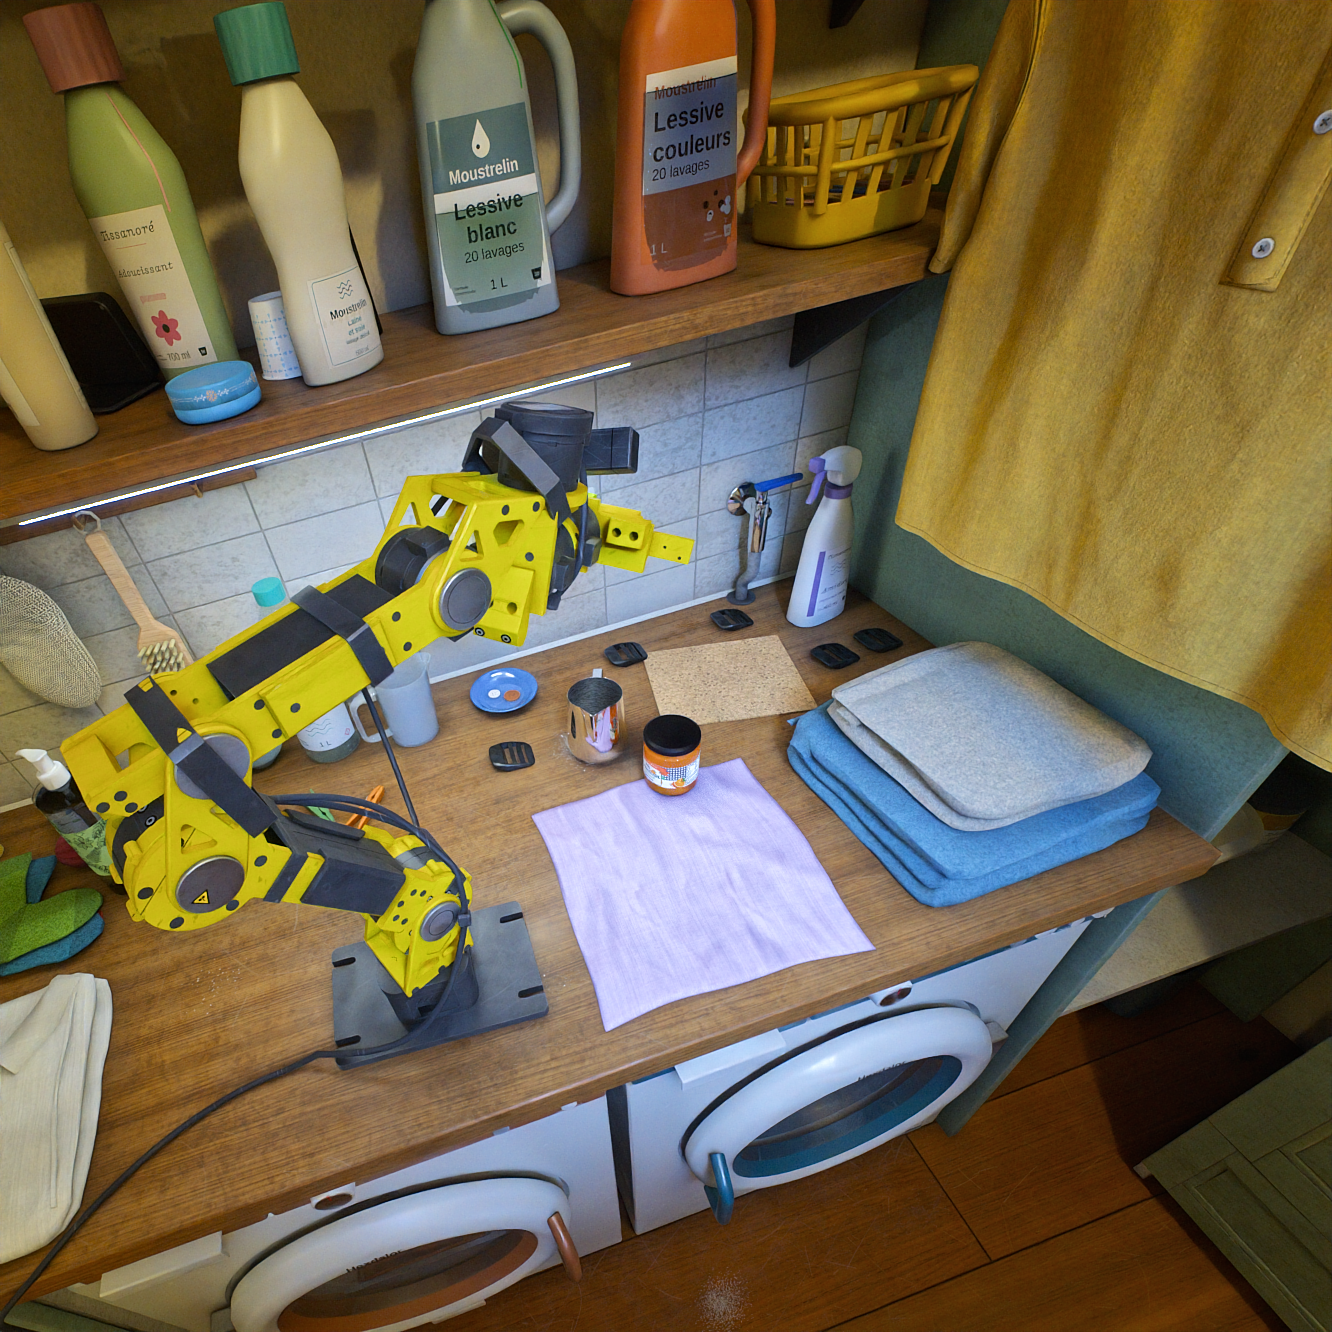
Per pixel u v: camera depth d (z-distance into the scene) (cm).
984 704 73.0
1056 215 51.0
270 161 48.6
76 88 50.4
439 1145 62.4
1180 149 42.5
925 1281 116.3
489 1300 123.3
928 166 63.4
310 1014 71.1
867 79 68.2
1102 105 45.6
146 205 54.1
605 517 57.6
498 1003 67.8
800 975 66.3
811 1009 65.7
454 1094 63.3
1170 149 42.8
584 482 50.9
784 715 91.5
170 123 62.7
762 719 91.6
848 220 64.3
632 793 85.5
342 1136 62.1
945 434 64.5
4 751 96.6
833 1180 128.2
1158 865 68.7
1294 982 125.9
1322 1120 89.1
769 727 90.3
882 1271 118.0
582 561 52.9
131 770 36.7
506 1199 82.6
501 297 62.0
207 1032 71.5
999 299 56.3
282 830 48.1
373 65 63.9
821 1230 123.2
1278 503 43.2
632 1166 98.2
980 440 60.9
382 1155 60.6
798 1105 83.9
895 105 58.2
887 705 75.7
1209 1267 112.4
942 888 68.2
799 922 70.0
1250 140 39.1
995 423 58.7
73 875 90.5
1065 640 78.1
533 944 73.0
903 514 71.5
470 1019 67.1
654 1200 112.3
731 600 111.4
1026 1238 118.3
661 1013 65.7
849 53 73.0
